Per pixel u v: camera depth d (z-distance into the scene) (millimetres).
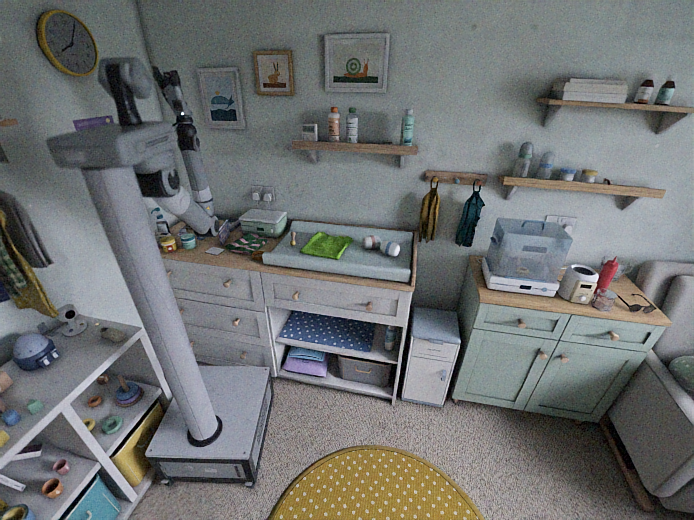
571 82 1171
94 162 744
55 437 1174
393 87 1470
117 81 823
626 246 1583
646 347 1365
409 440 1688
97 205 805
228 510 1392
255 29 1472
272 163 1796
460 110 1455
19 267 1035
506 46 1295
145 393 1470
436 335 1616
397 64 1420
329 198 1826
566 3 1181
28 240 1010
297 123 1653
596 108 1328
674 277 1443
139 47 1581
